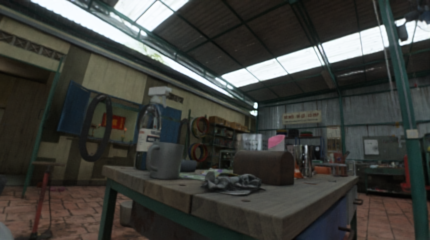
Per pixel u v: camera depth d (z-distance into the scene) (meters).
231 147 6.327
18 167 3.425
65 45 3.352
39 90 3.818
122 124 8.332
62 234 1.438
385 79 5.753
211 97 6.461
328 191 0.406
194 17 4.302
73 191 2.881
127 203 1.943
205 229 0.271
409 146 1.647
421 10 1.802
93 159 1.635
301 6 3.334
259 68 6.173
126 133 8.444
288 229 0.197
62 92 3.266
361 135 5.880
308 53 5.127
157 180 0.392
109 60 3.986
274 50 5.187
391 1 3.265
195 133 5.398
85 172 3.427
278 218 0.193
